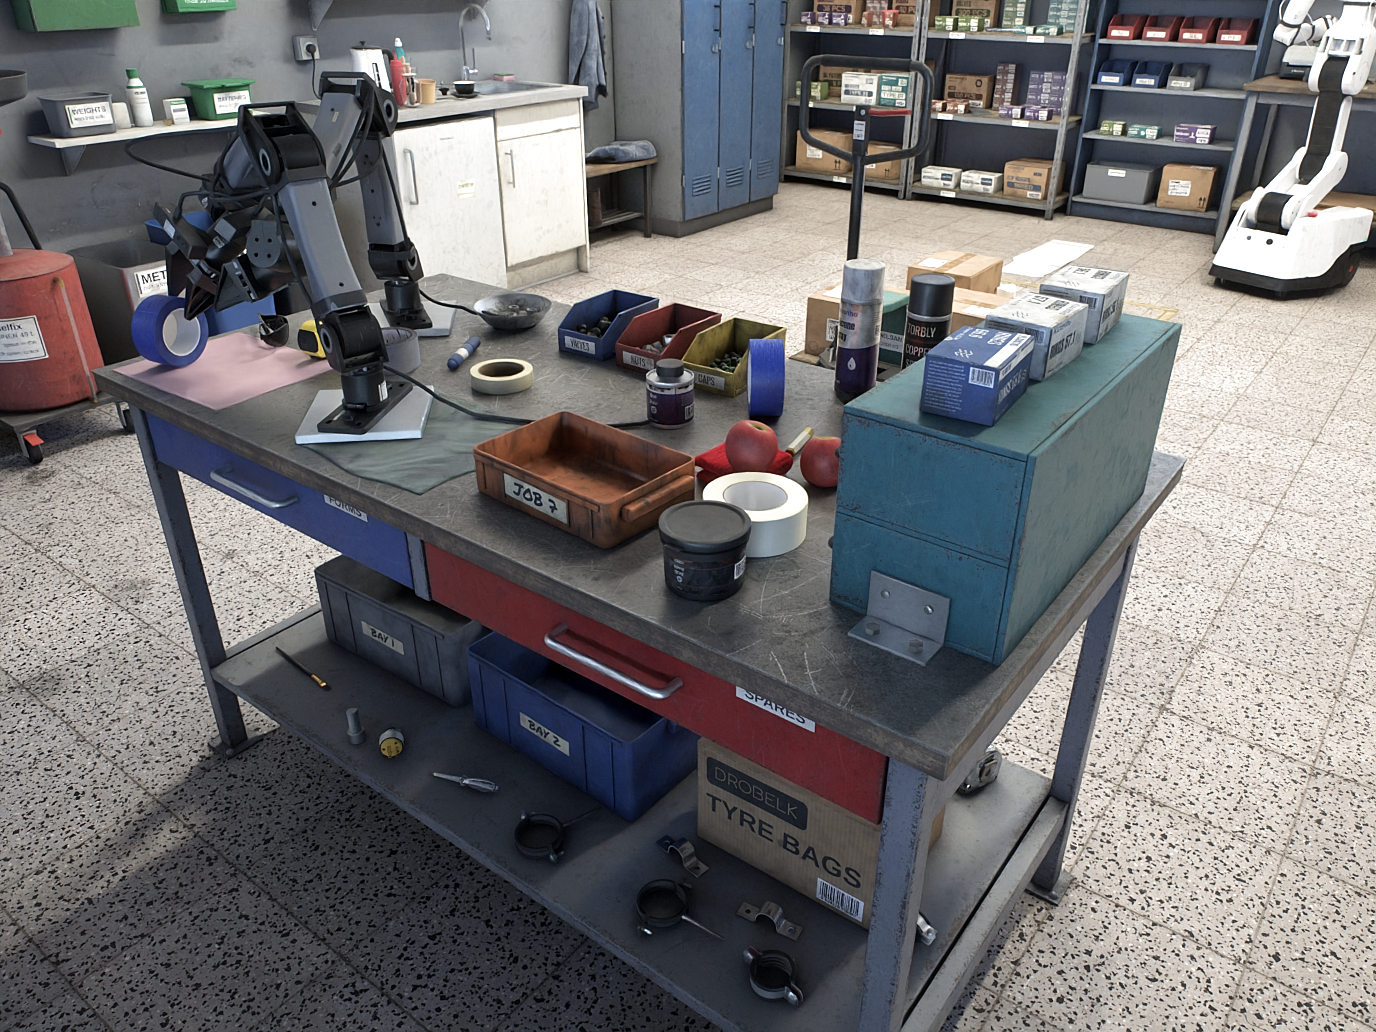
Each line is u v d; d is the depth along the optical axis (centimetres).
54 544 293.2
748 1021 138.6
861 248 586.9
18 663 244.1
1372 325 465.4
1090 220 648.2
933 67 695.2
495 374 176.2
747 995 142.0
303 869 189.2
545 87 492.5
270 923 178.6
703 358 175.9
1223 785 208.2
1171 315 478.0
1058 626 113.6
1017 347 101.4
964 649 106.3
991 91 677.5
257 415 161.4
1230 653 247.5
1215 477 330.5
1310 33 503.0
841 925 152.3
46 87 370.3
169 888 185.3
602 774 169.9
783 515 122.3
